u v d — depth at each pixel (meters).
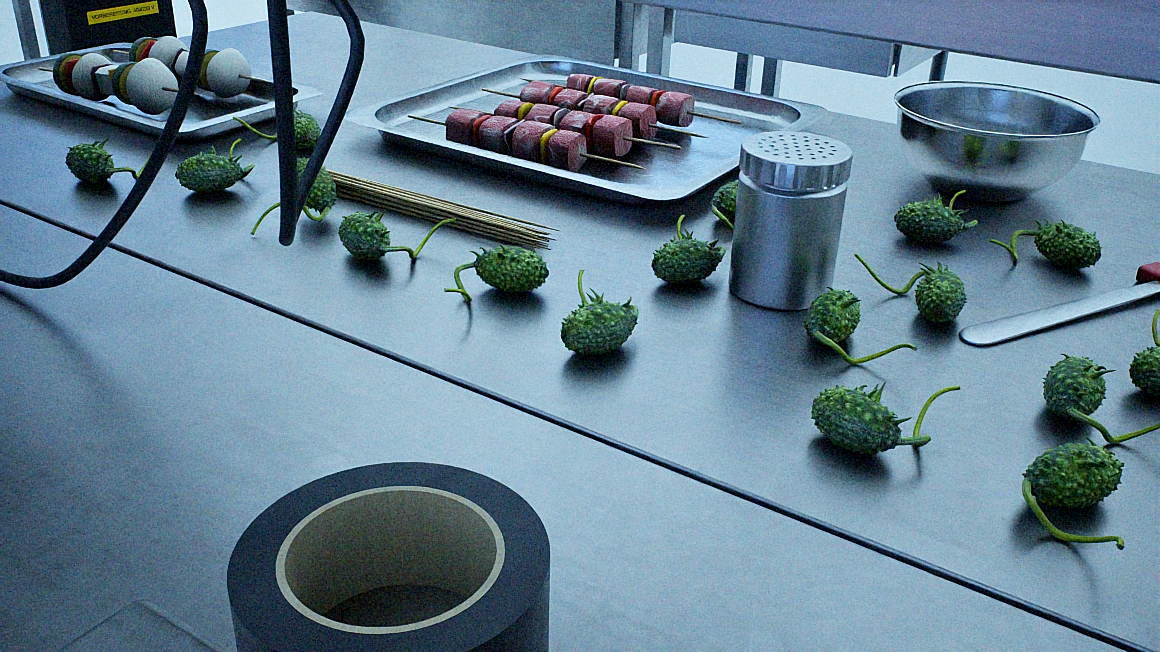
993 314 0.684
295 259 0.729
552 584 0.445
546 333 0.643
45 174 0.863
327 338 0.630
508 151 0.917
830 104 2.999
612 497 0.499
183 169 0.821
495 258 0.680
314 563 0.410
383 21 2.763
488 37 2.590
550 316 0.663
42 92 1.002
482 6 2.566
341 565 0.424
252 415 0.553
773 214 0.651
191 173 0.820
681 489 0.506
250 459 0.518
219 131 0.956
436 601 0.434
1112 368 0.624
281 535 0.393
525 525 0.402
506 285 0.681
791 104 1.038
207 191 0.832
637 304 0.682
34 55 2.196
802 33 2.143
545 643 0.392
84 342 0.617
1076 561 0.468
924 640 0.422
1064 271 0.748
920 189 0.891
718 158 0.945
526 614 0.363
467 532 0.418
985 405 0.583
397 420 0.553
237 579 0.371
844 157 0.647
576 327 0.605
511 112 0.958
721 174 0.852
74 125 0.979
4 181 0.846
